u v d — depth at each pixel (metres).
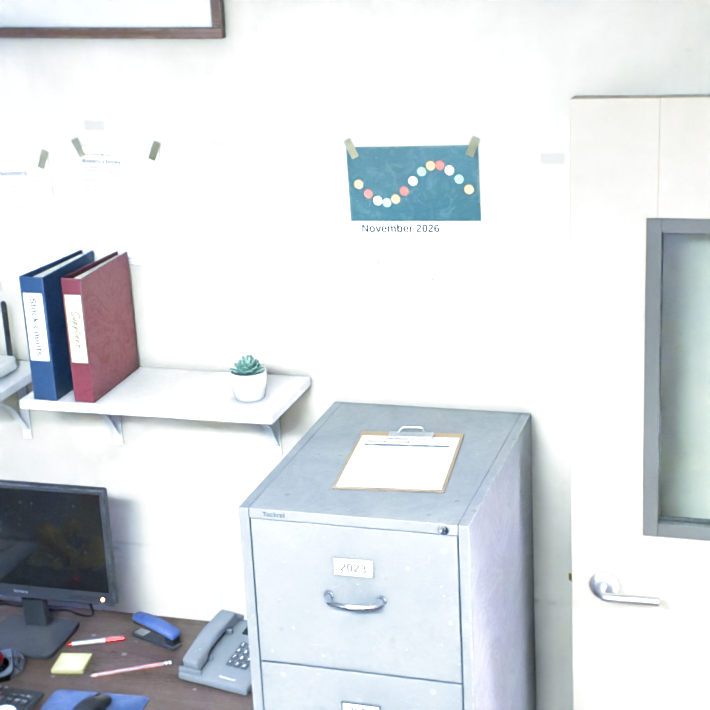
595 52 3.083
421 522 2.839
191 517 3.733
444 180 3.261
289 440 3.582
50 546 3.593
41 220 3.592
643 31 3.042
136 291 3.578
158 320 3.585
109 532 3.544
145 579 3.833
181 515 3.740
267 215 3.414
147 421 3.684
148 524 3.778
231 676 3.432
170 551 3.784
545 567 3.484
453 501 2.923
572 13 3.072
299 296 3.454
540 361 3.328
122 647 3.641
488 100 3.179
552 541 3.458
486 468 3.075
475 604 2.895
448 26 3.156
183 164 3.437
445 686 2.936
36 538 3.598
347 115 3.283
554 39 3.099
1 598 3.989
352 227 3.359
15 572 3.648
